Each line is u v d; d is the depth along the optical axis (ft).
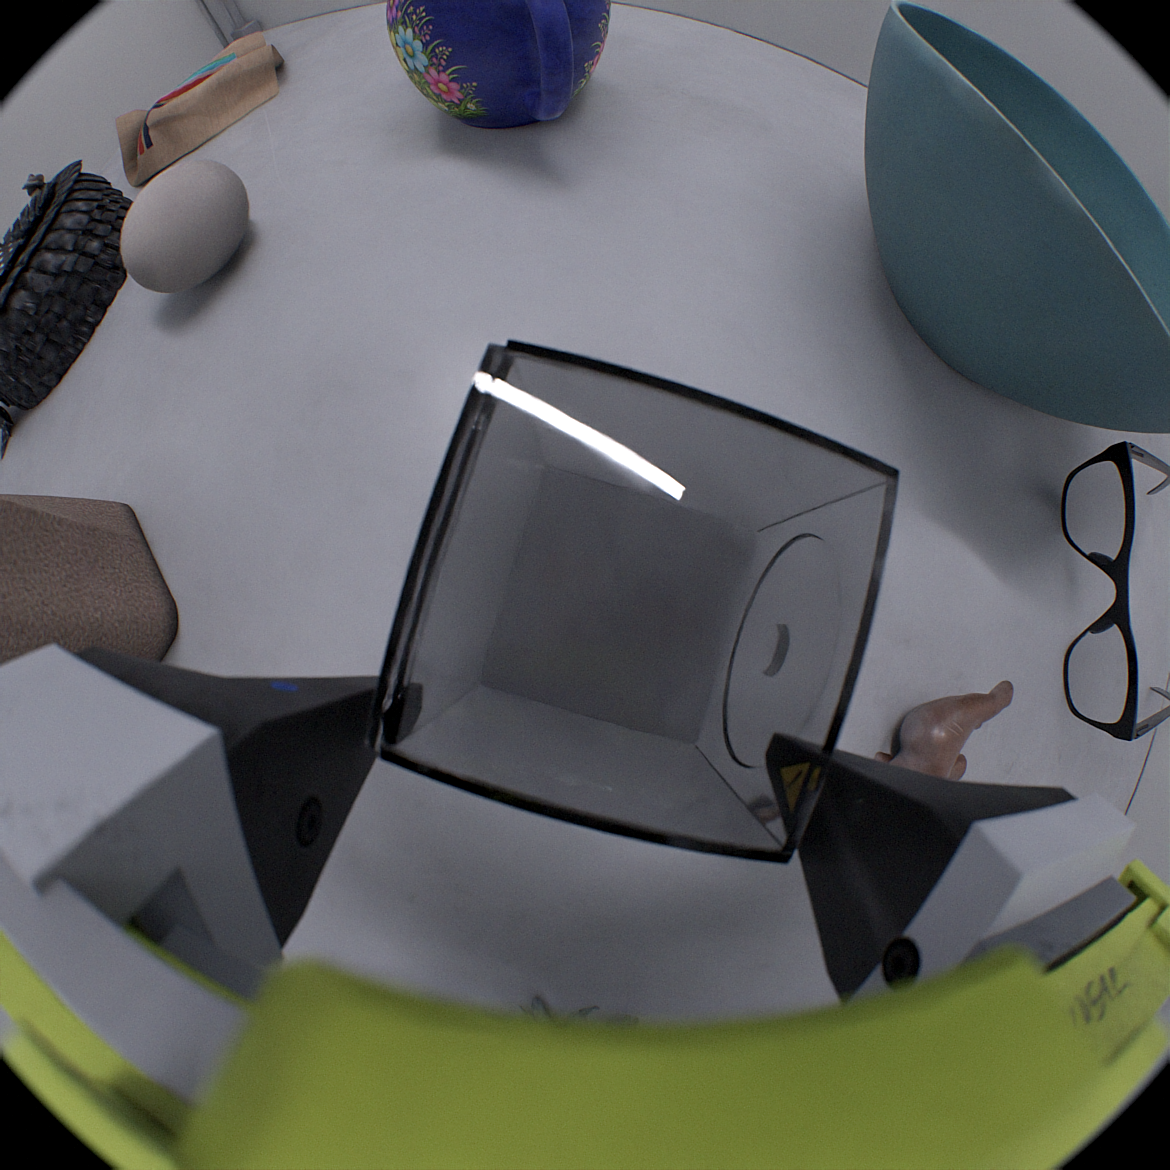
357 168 0.536
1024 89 0.179
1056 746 0.490
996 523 0.507
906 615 0.501
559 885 0.486
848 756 0.258
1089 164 0.199
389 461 0.509
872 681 0.497
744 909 0.483
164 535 0.506
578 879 0.486
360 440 0.510
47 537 0.286
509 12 0.273
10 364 0.364
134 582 0.431
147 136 0.428
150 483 0.510
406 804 0.490
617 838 0.489
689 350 0.515
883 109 0.237
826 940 0.189
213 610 0.501
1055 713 0.492
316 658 0.498
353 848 0.487
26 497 0.289
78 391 0.521
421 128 0.540
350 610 0.501
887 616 0.501
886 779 0.203
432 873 0.486
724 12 0.515
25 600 0.246
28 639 0.247
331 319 0.519
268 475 0.509
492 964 0.479
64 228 0.307
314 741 0.191
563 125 0.538
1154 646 0.496
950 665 0.497
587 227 0.525
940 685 0.496
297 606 0.501
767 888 0.485
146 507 0.508
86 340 0.518
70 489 0.511
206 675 0.179
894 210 0.328
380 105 0.547
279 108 0.556
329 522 0.506
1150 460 0.362
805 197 0.531
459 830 0.489
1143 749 0.484
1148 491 0.502
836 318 0.519
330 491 0.508
